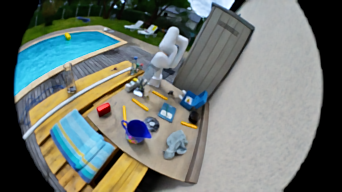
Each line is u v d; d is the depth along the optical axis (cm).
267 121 20.5
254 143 21.0
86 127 34.0
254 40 52.0
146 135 39.3
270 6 24.6
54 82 88.8
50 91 74.1
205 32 77.5
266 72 31.0
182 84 109.3
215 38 76.4
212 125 62.8
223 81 89.9
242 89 49.5
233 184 15.1
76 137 26.9
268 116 21.0
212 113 75.4
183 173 37.3
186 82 106.1
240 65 66.0
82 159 20.8
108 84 67.7
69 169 14.2
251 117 30.7
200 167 38.8
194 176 33.6
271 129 16.8
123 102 60.3
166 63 59.3
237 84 58.8
